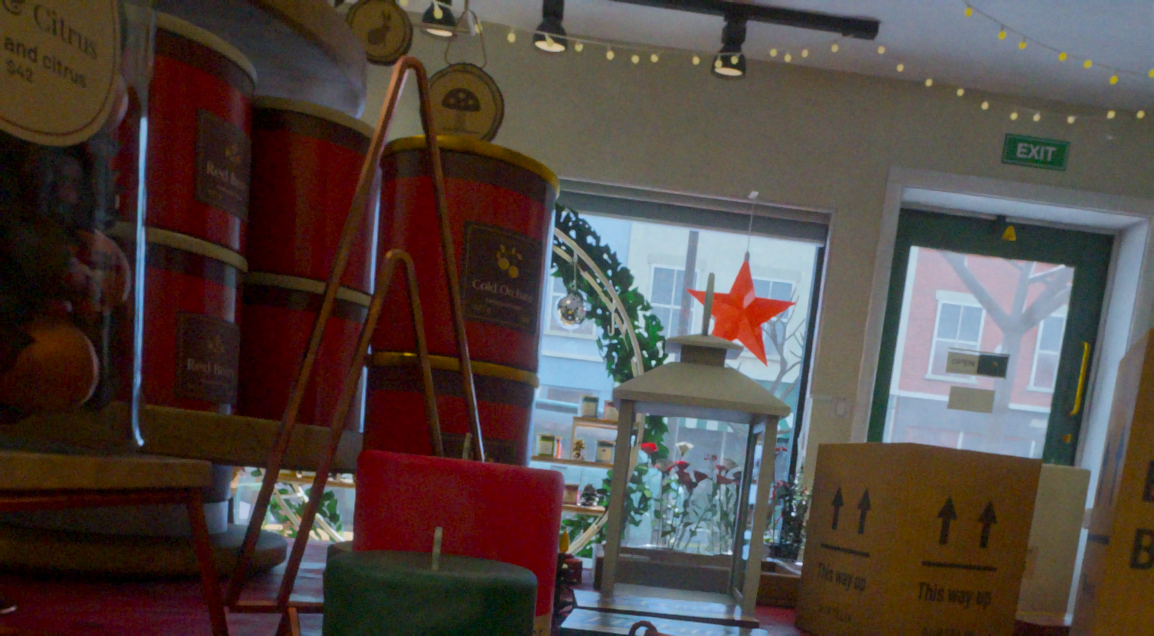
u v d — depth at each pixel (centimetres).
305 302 57.6
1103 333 369.4
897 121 336.6
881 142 337.4
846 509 61.0
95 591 51.8
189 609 49.6
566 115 330.4
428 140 36.6
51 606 46.5
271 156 55.8
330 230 57.6
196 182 48.2
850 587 59.8
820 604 63.7
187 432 48.6
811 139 336.0
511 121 329.7
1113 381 359.4
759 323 337.9
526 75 327.6
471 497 24.6
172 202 47.6
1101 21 282.3
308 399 58.8
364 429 47.9
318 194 56.8
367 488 25.5
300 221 56.6
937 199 349.9
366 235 59.9
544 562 26.6
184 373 49.5
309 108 55.6
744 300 331.3
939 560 56.2
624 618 48.7
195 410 50.4
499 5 311.9
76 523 56.8
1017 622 68.5
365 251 60.0
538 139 331.1
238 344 53.2
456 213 43.8
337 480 305.0
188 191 48.0
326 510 333.9
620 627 45.7
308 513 36.6
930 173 338.5
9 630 38.0
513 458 47.8
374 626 18.9
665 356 332.0
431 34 297.4
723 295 335.2
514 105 328.9
